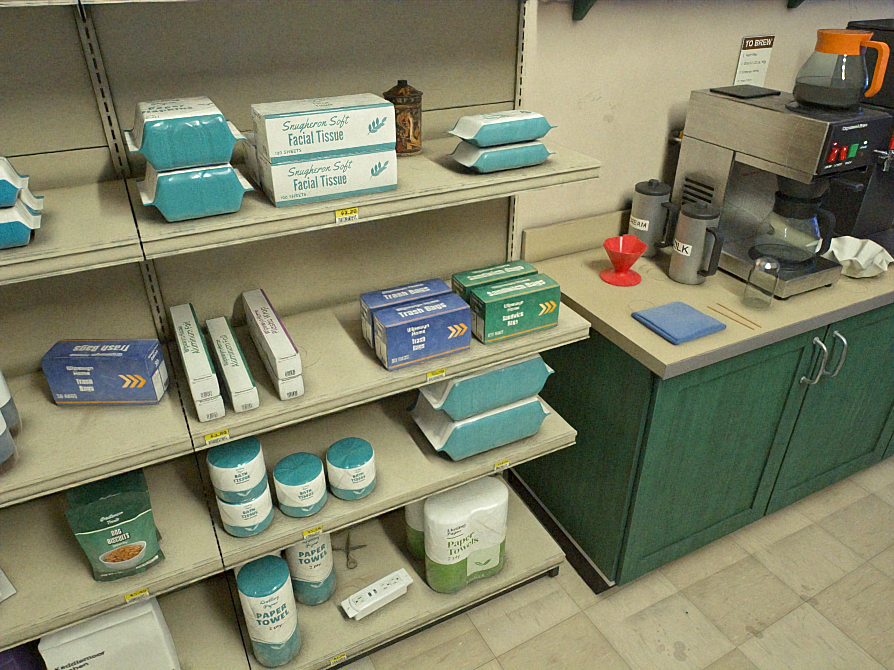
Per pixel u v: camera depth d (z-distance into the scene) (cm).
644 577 204.8
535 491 218.7
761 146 165.5
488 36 150.9
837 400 198.9
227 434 124.4
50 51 115.4
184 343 129.3
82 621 128.6
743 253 182.9
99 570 130.6
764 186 185.0
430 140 153.9
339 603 179.6
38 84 116.8
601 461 178.8
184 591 183.0
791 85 211.1
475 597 184.0
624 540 180.3
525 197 183.7
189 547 139.7
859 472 245.3
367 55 140.5
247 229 111.4
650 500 174.4
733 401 172.1
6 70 113.8
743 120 168.4
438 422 161.6
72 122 121.8
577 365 178.6
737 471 190.8
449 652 183.3
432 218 166.3
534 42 163.2
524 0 149.6
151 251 105.9
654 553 190.2
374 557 193.1
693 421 167.7
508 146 131.2
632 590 200.7
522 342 148.4
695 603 196.7
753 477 197.1
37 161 122.1
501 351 146.6
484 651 183.5
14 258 96.9
